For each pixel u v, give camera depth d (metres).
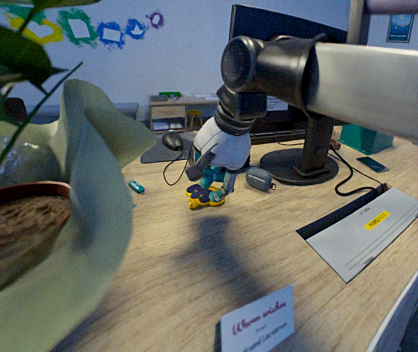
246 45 0.224
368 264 0.280
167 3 2.830
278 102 0.477
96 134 0.128
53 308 0.087
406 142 0.868
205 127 0.312
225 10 3.332
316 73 0.170
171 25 2.963
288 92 0.192
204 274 0.246
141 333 0.186
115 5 2.486
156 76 3.070
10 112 0.307
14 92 2.235
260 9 0.421
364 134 0.718
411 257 0.294
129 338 0.184
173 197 0.392
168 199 0.383
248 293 0.229
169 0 2.831
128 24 2.639
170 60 3.116
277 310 0.189
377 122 0.137
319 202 0.428
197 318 0.199
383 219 0.378
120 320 0.194
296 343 0.189
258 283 0.243
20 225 0.175
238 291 0.230
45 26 2.204
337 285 0.246
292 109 0.502
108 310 0.200
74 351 0.179
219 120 0.287
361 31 0.156
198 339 0.185
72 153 0.225
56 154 0.233
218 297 0.220
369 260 0.284
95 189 0.119
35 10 0.158
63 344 0.183
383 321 0.215
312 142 0.489
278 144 0.723
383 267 0.275
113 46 2.619
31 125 0.258
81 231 0.133
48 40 2.245
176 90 3.304
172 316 0.198
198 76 3.436
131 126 0.160
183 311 0.203
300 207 0.408
